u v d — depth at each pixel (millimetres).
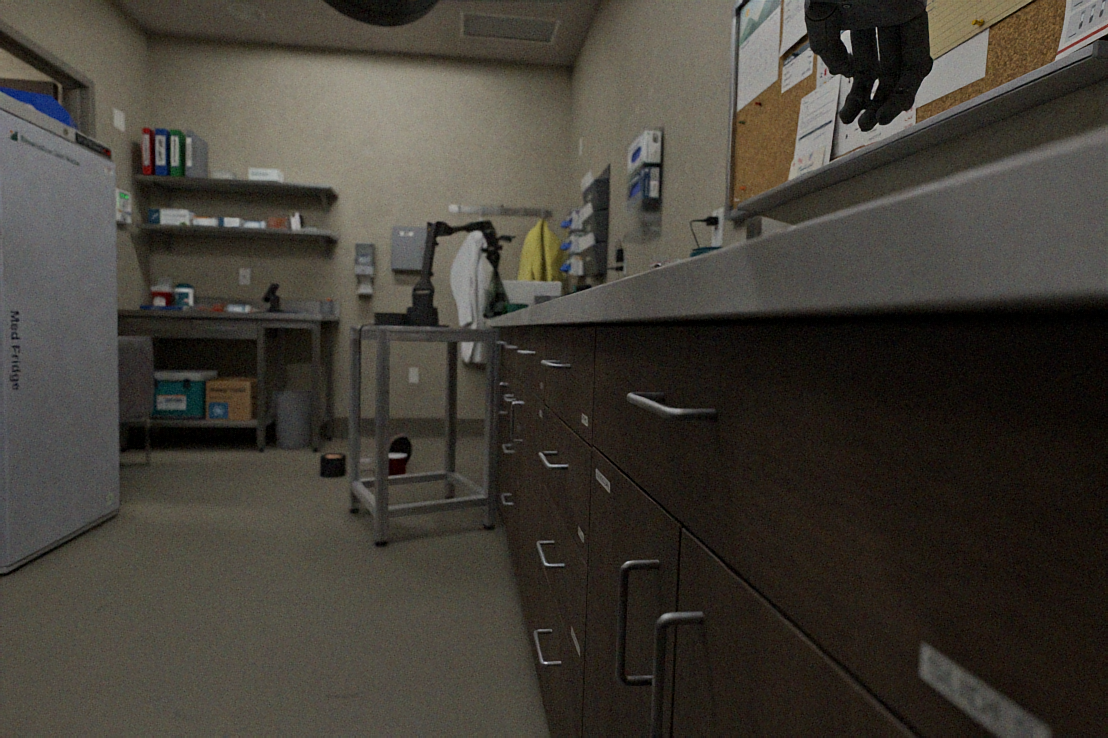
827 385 272
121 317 3578
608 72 3222
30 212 1911
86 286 2196
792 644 296
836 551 263
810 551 282
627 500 593
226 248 4107
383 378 2148
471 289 4187
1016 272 154
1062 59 694
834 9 557
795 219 1379
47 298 1994
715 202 1824
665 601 478
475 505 2350
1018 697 177
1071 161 141
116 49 3635
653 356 521
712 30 1862
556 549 1011
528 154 4301
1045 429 170
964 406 197
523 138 4290
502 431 2331
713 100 1848
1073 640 162
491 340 2338
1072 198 140
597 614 707
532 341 1408
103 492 2327
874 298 207
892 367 230
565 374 958
